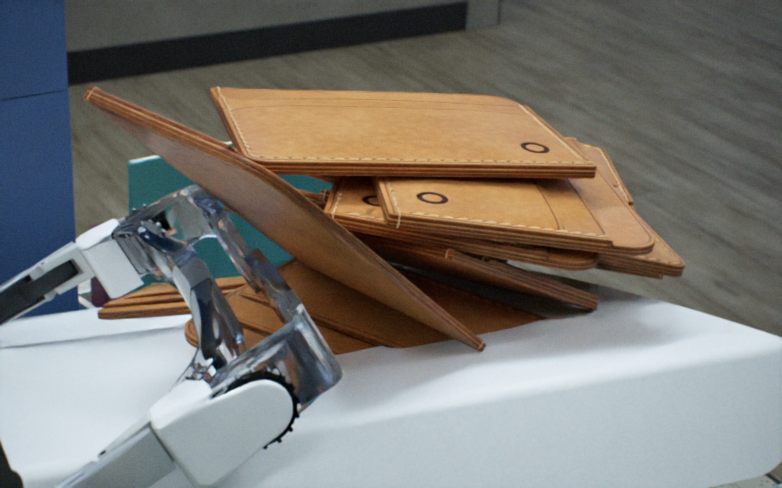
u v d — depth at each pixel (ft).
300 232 1.159
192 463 0.970
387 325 1.298
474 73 12.491
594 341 1.238
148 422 0.966
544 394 1.118
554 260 1.195
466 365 1.183
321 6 12.655
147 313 1.539
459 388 1.115
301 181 1.940
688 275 9.111
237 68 12.255
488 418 1.098
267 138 1.253
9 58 1.667
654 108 11.933
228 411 0.966
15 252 1.777
